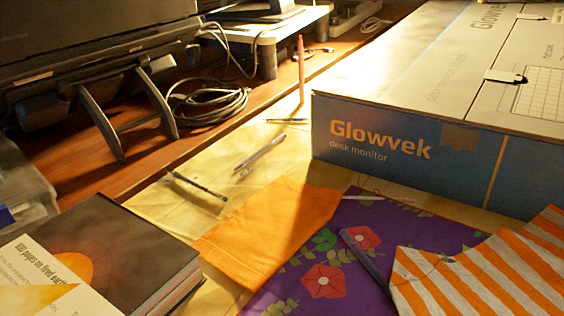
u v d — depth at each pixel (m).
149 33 0.711
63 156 0.731
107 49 0.665
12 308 0.403
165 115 0.729
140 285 0.419
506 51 0.710
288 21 0.987
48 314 0.394
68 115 0.880
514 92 0.567
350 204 0.584
